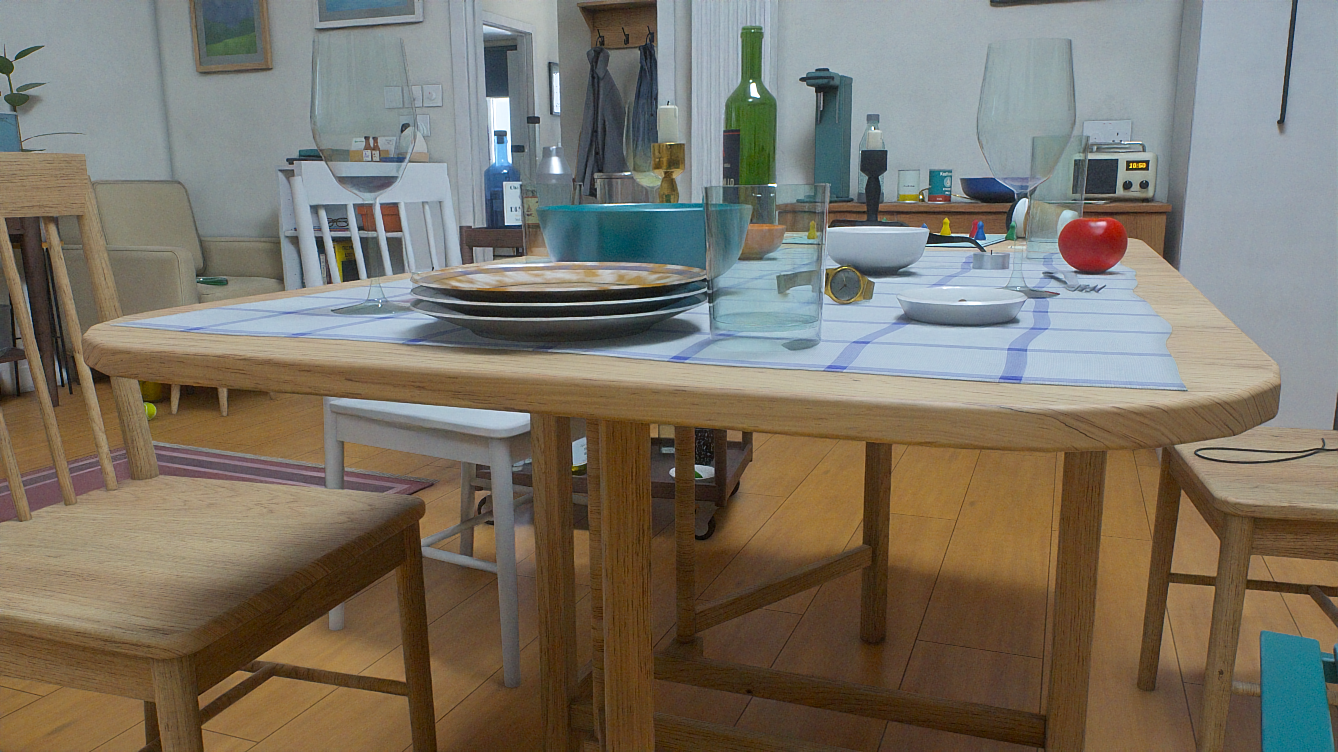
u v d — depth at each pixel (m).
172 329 0.703
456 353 0.600
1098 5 3.314
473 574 2.212
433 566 2.260
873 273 1.042
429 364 0.565
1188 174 2.799
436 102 4.258
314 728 1.591
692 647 1.533
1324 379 2.773
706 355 0.580
